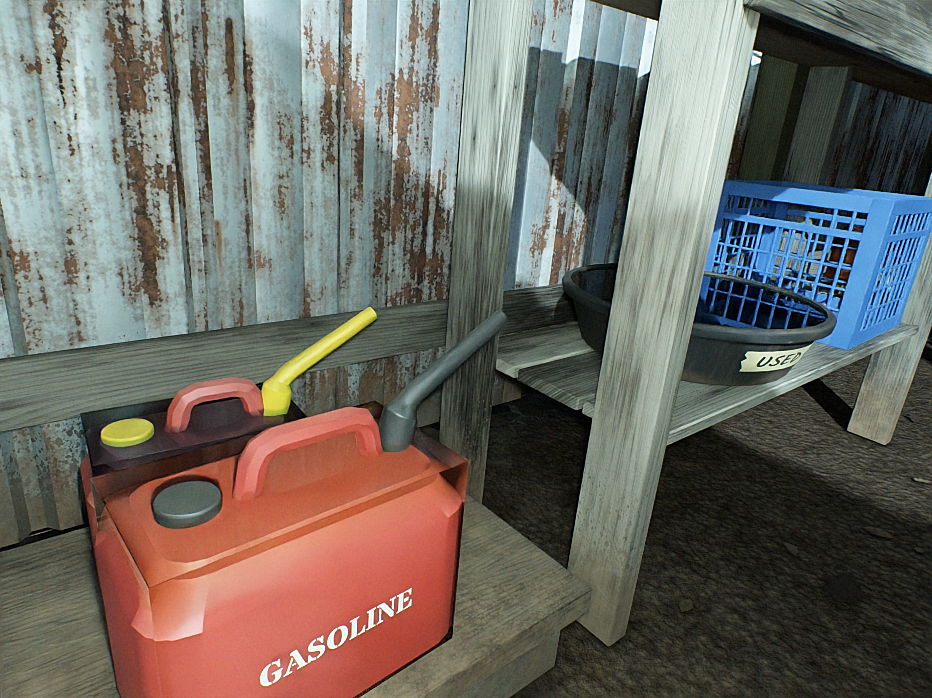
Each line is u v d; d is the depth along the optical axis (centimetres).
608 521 76.9
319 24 82.5
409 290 106.3
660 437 70.9
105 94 69.9
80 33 66.7
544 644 73.1
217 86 77.0
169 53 73.2
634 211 66.7
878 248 107.3
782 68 147.4
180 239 79.9
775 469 130.6
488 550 77.4
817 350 112.6
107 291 76.4
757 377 91.0
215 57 75.8
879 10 67.8
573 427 141.4
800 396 171.7
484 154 84.1
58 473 79.5
